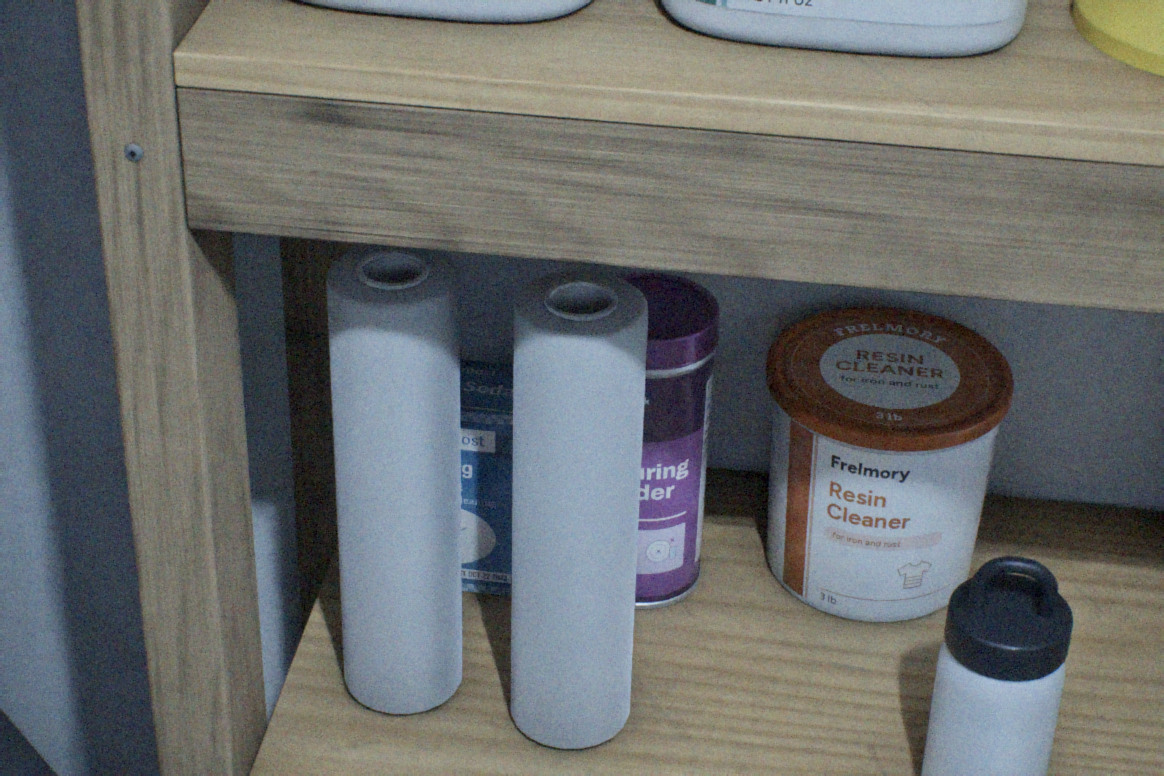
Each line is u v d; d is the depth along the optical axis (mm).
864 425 1136
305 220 886
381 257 1029
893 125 829
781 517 1204
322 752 1105
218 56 852
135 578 1439
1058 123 821
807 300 1259
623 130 845
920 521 1163
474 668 1163
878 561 1177
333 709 1132
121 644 1472
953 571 1202
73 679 1495
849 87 842
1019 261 853
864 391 1163
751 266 870
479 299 1288
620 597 1066
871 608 1196
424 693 1121
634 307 996
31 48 1238
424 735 1117
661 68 852
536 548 1045
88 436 1381
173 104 866
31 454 1395
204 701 1035
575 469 1013
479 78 842
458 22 884
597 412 997
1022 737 1028
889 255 859
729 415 1309
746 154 844
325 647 1174
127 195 891
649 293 1153
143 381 940
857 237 857
